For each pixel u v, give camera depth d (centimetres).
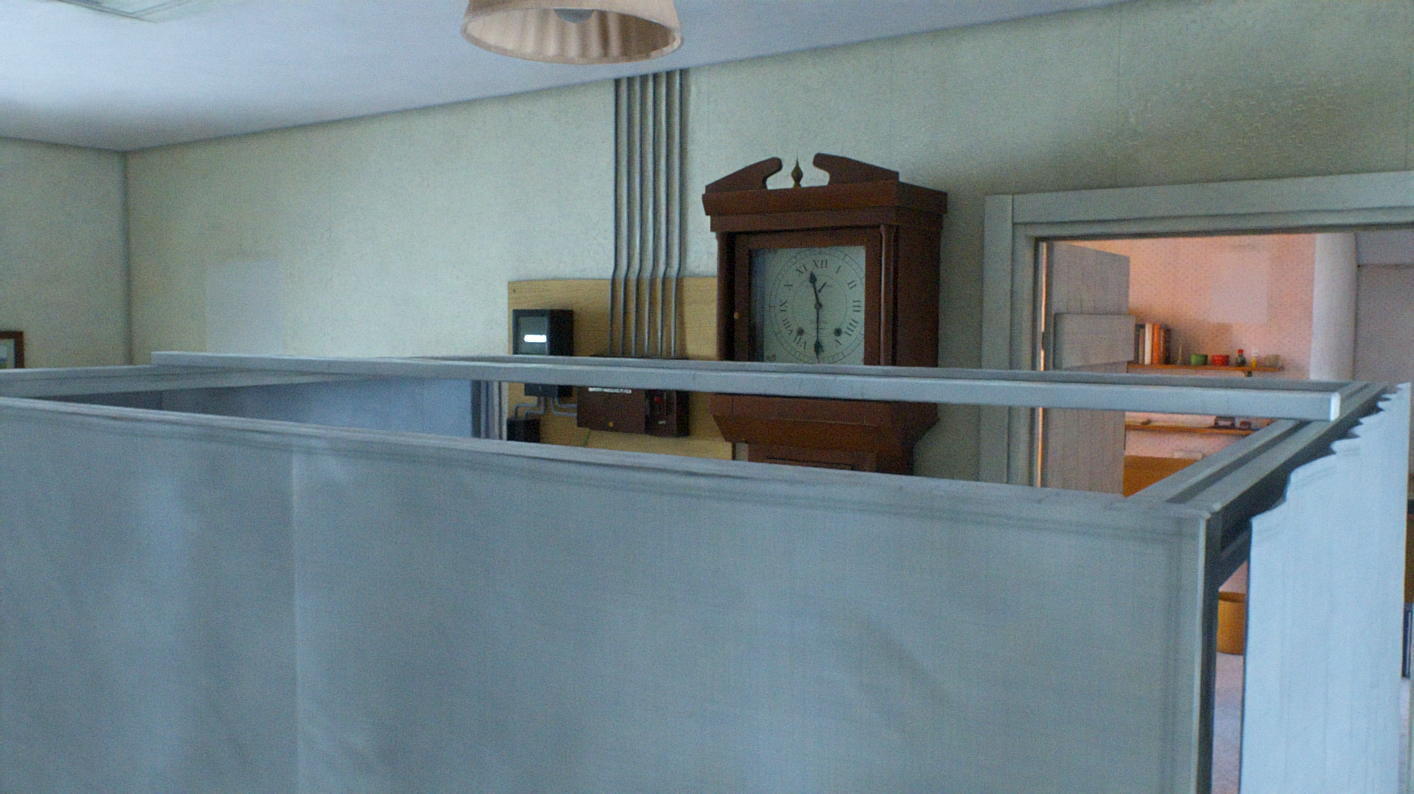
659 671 44.5
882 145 274.3
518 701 49.1
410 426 174.2
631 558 44.9
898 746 40.1
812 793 41.9
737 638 42.7
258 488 58.7
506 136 344.8
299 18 257.0
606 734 46.0
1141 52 239.4
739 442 275.2
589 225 327.9
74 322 454.0
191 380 139.5
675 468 46.0
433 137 363.0
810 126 285.2
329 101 355.7
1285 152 224.9
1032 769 37.5
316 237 399.2
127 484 64.9
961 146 263.0
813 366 150.3
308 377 153.4
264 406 153.6
